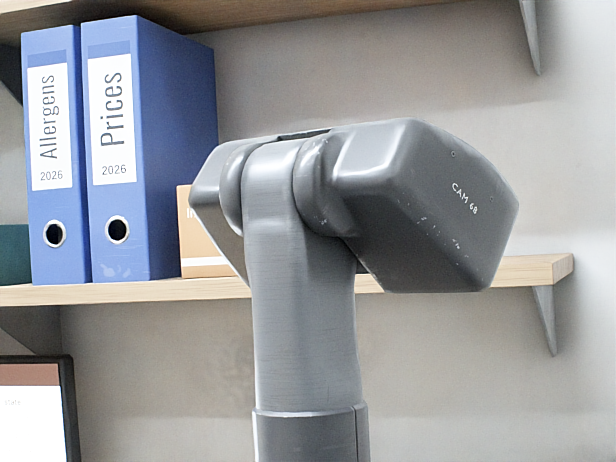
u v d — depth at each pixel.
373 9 1.478
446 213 0.564
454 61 1.460
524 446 1.440
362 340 1.509
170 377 1.603
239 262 0.668
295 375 0.575
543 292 1.291
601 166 1.401
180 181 1.403
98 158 1.302
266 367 0.585
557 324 1.424
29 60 1.331
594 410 1.410
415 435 1.488
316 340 0.581
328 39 1.515
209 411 1.584
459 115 1.460
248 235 0.592
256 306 0.589
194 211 0.641
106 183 1.299
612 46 1.392
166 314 1.602
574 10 1.407
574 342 1.417
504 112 1.440
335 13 1.492
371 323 1.504
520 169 1.435
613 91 1.394
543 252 1.428
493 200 0.594
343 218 0.577
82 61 1.307
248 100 1.555
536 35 1.404
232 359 1.571
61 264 1.322
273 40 1.541
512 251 1.441
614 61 1.392
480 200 0.586
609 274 1.401
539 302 1.246
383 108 1.493
